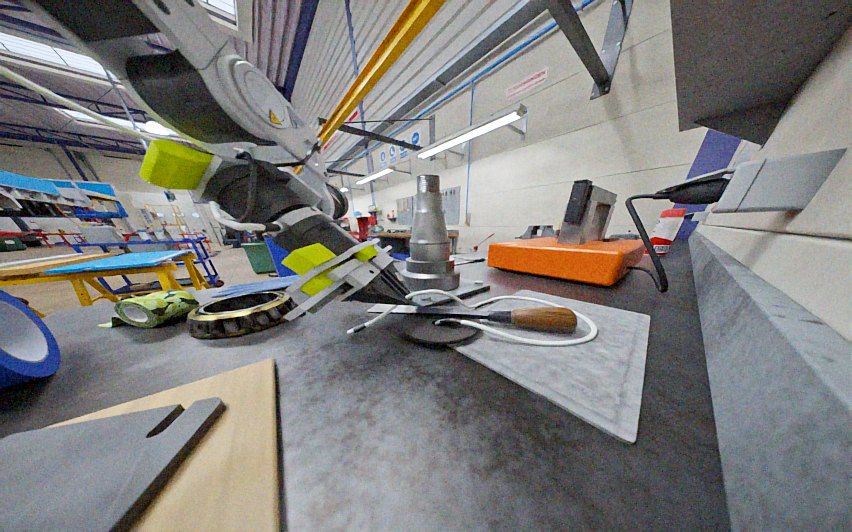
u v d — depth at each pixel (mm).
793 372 94
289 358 207
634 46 1605
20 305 197
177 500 94
